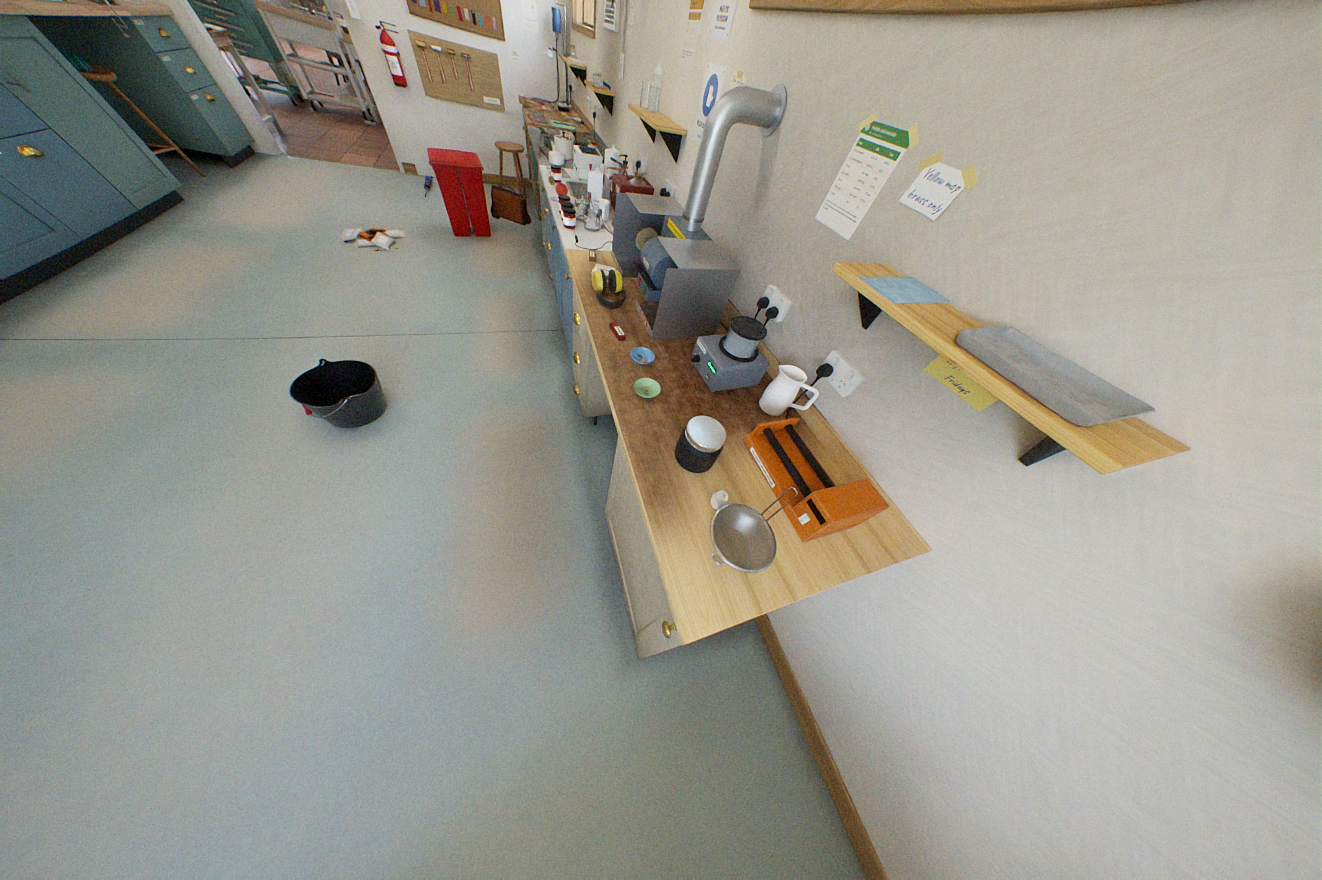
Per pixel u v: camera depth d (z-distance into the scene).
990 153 0.585
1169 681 0.496
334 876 0.897
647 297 1.322
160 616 1.150
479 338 2.313
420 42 3.276
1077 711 0.579
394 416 1.786
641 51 1.891
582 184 2.174
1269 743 0.449
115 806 0.928
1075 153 0.506
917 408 0.734
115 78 2.540
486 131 3.903
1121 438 0.438
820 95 0.871
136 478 1.400
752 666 1.333
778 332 1.111
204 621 1.154
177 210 2.637
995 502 0.630
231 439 1.560
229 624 1.157
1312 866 0.449
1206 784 0.491
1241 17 0.413
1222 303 0.425
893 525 0.802
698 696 1.241
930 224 0.673
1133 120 0.466
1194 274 0.437
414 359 2.078
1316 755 0.429
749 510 0.726
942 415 0.691
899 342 0.753
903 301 0.616
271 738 1.016
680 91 1.534
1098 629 0.542
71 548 1.235
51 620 1.120
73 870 0.877
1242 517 0.432
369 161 4.002
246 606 1.192
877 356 0.804
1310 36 0.387
